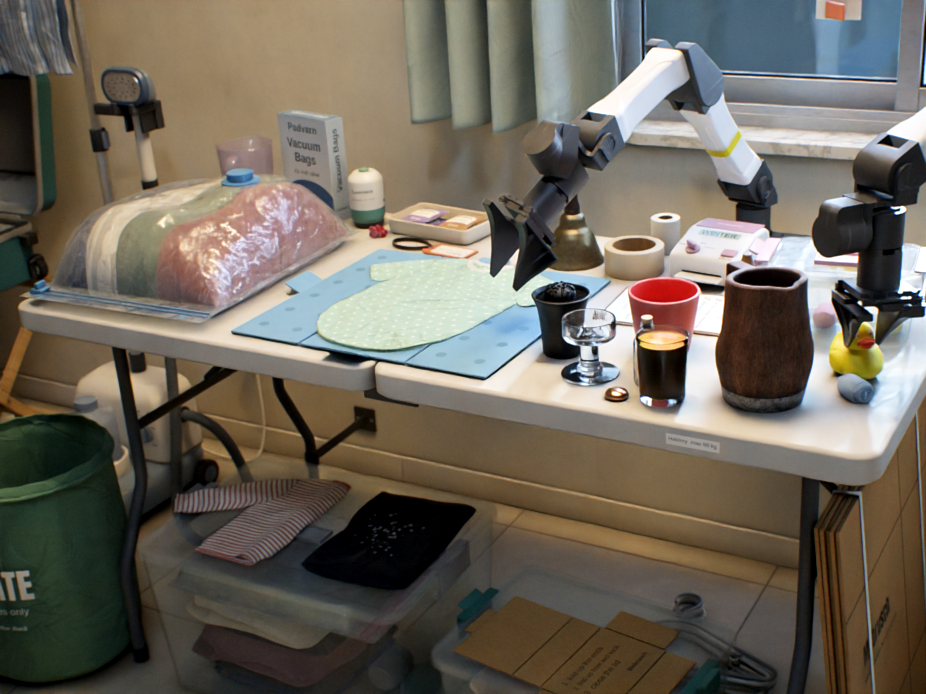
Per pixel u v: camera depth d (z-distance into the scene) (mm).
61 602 2466
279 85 2972
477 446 3076
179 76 3107
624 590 2731
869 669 1975
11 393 3859
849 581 1857
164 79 3133
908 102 2383
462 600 2267
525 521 3012
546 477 3009
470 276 2303
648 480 2873
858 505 1885
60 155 3404
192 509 2488
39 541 2417
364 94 2867
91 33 3194
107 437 2538
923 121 1694
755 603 2660
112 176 3339
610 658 2100
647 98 2075
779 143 2420
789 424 1730
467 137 2778
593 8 2478
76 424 2654
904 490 2133
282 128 2697
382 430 3205
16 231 3205
